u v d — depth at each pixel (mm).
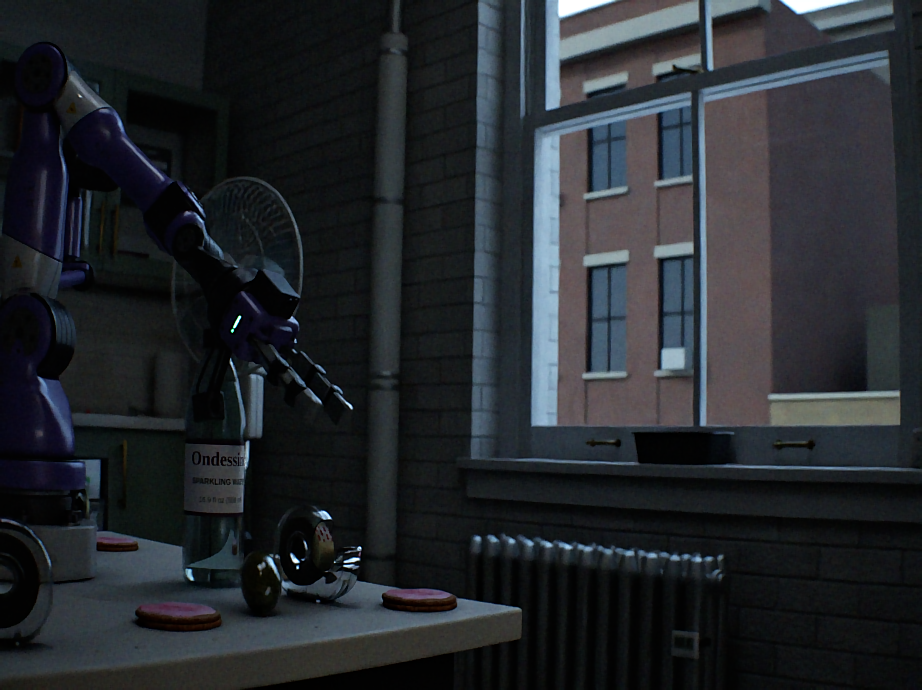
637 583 2374
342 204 3596
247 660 718
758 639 2355
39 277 994
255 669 723
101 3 4028
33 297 988
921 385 2130
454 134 3211
